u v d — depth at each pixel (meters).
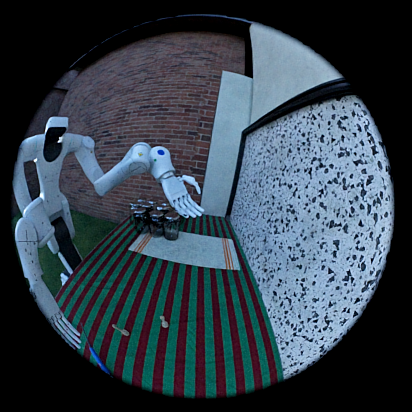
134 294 0.336
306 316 0.142
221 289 0.442
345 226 0.134
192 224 0.962
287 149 0.391
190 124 1.496
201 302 0.372
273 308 0.297
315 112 0.184
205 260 0.604
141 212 0.663
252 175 0.754
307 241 0.263
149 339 0.184
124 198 1.868
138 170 0.385
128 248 0.566
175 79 1.170
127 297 0.311
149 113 1.395
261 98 0.748
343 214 0.145
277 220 0.444
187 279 0.473
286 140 0.390
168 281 0.443
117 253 0.505
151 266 0.499
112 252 0.498
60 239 0.278
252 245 0.625
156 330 0.226
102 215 1.982
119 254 0.504
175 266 0.534
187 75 1.145
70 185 1.711
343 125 0.092
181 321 0.282
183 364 0.118
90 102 1.066
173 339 0.208
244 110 1.034
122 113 1.337
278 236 0.418
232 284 0.471
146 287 0.385
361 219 0.084
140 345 0.150
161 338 0.201
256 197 0.670
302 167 0.311
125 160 0.359
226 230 0.952
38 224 0.068
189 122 1.484
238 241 0.823
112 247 0.530
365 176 0.066
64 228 0.318
